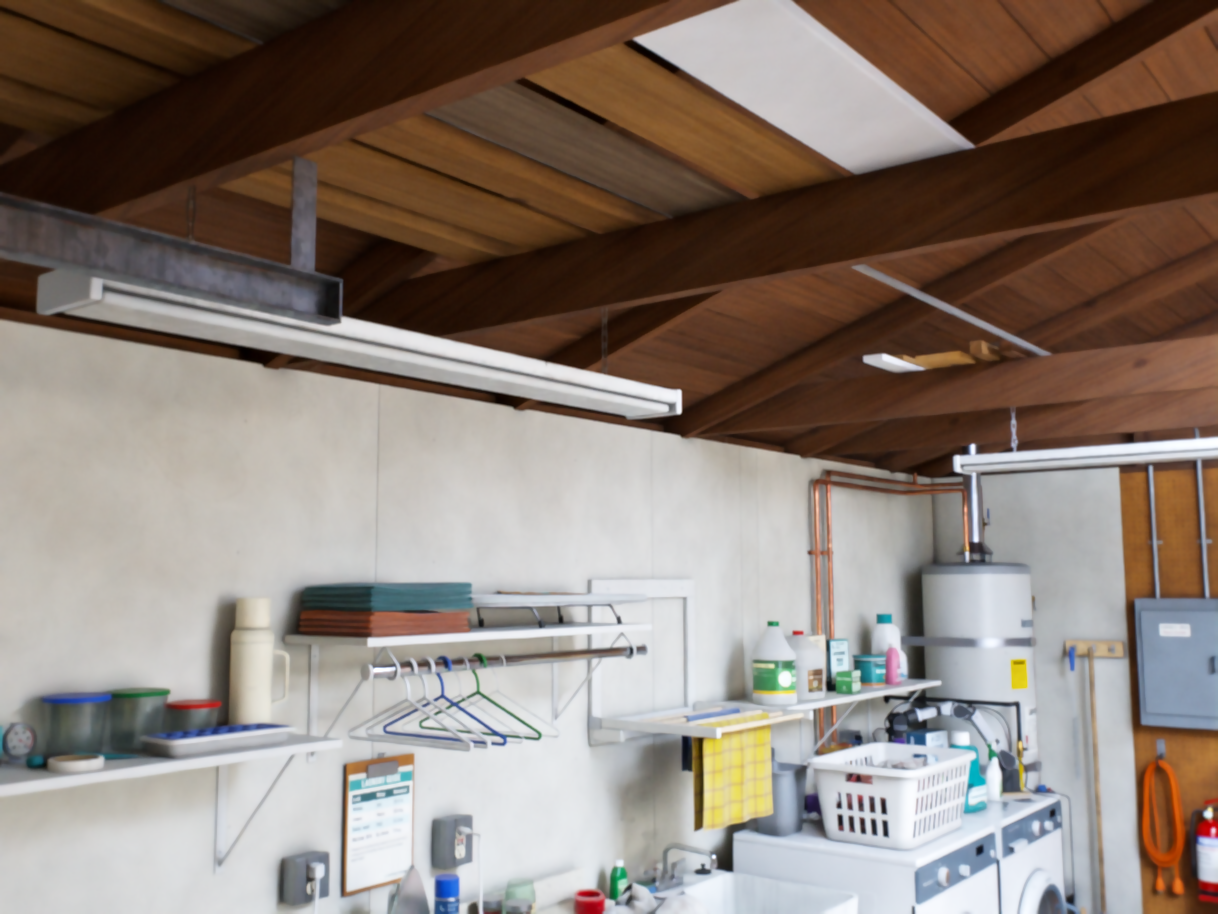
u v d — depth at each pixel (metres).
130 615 2.461
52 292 1.398
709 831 4.116
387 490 3.049
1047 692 5.488
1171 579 5.204
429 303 2.497
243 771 2.649
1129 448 3.224
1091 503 5.442
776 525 4.646
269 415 2.775
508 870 3.304
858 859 3.736
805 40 1.427
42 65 1.489
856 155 1.814
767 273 1.986
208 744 2.286
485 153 1.838
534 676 3.449
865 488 5.212
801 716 3.781
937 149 1.789
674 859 3.938
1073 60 2.535
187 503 2.586
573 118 1.681
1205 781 5.051
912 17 2.277
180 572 2.560
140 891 2.435
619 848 3.708
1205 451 3.118
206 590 2.608
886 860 3.677
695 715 3.713
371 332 1.677
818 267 1.936
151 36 1.411
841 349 3.794
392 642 2.634
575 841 3.541
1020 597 5.206
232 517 2.674
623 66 1.497
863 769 3.802
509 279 2.358
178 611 2.550
